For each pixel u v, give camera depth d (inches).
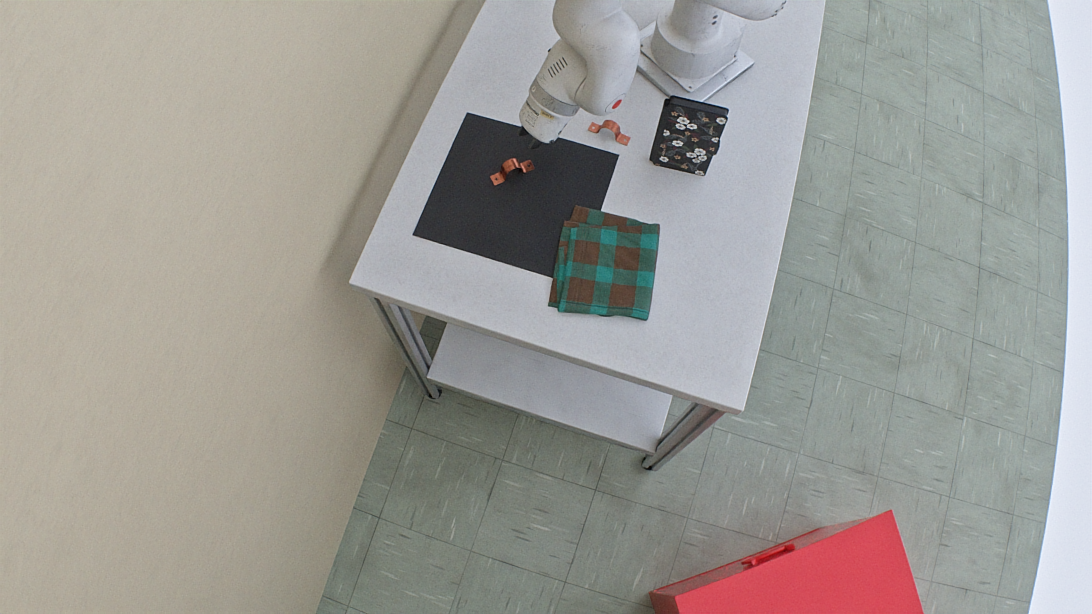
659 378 41.82
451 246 44.08
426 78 51.78
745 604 51.93
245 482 41.68
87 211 21.81
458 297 43.16
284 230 37.87
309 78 34.84
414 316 69.93
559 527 67.67
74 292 22.27
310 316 45.03
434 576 65.87
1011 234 79.08
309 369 47.41
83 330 23.32
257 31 28.62
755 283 43.83
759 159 46.70
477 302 43.09
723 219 45.18
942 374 73.11
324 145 39.31
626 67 36.79
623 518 68.04
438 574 65.94
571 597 65.51
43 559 23.01
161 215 26.40
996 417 71.55
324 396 51.74
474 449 69.93
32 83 17.22
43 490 22.55
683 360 42.19
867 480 69.35
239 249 33.65
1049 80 87.95
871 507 68.44
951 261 77.57
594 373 63.23
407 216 44.81
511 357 63.55
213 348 33.80
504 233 44.42
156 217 26.10
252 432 40.98
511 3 50.59
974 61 87.96
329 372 51.39
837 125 83.03
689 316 43.06
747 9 35.54
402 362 70.65
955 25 90.05
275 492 47.01
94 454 25.63
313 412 50.38
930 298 75.99
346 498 64.66
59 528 23.89
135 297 26.18
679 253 44.36
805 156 81.39
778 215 45.39
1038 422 71.35
